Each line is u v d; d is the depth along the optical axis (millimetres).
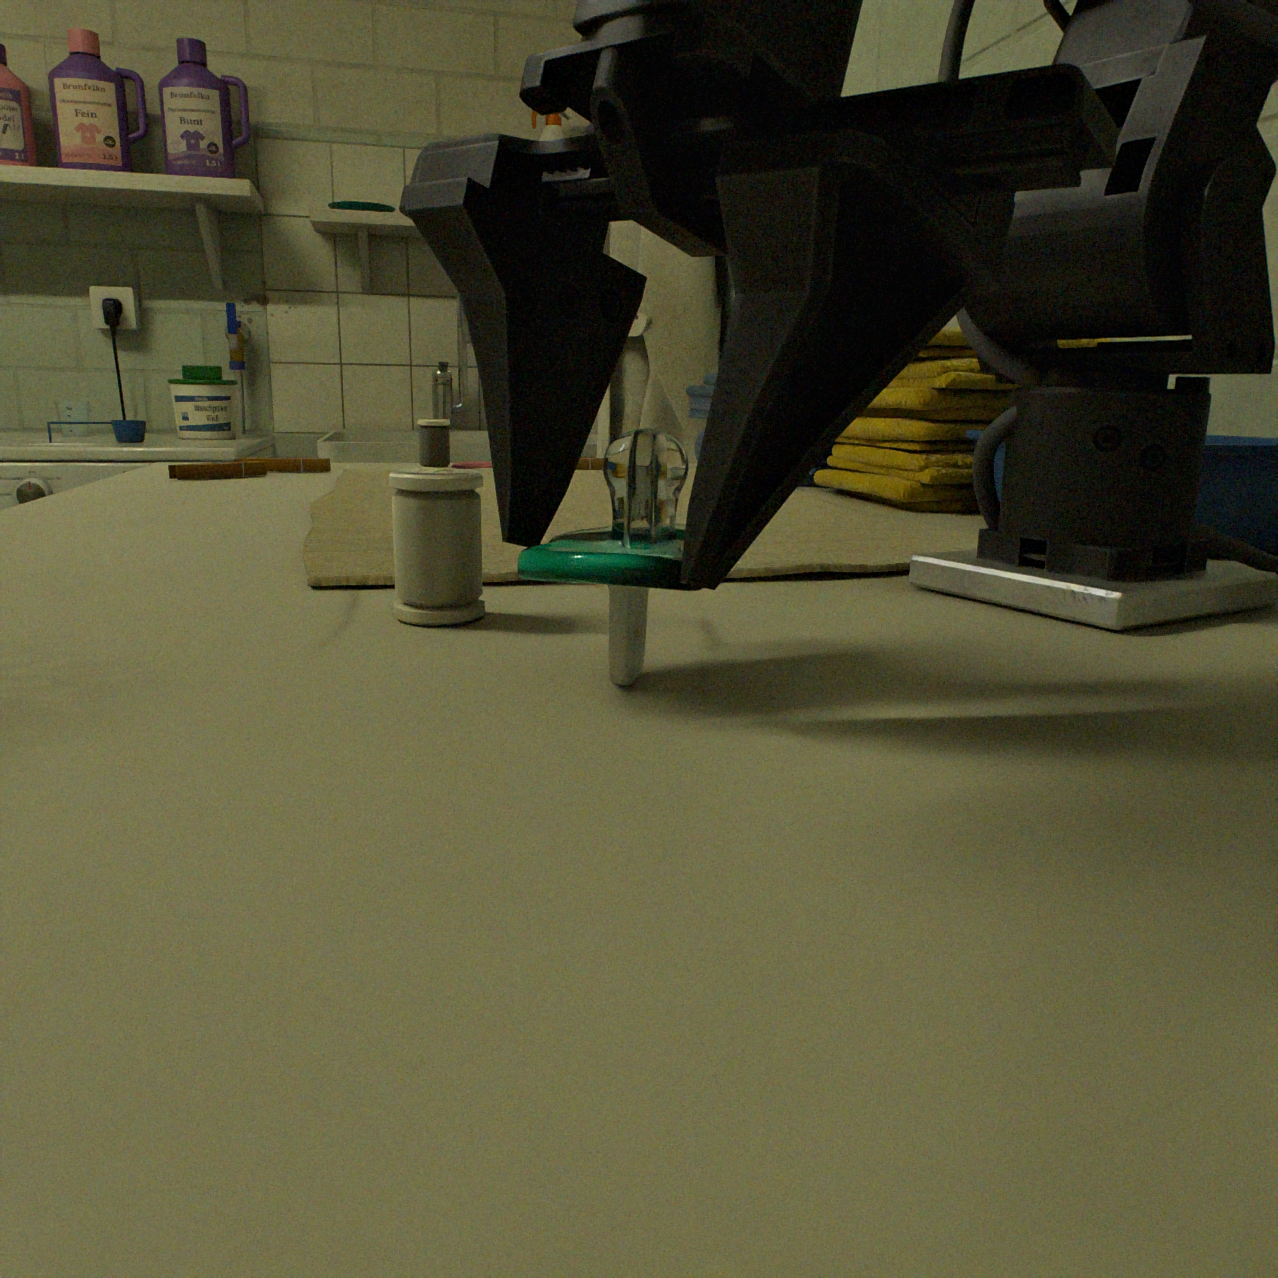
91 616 304
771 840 159
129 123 2079
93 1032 109
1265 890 145
